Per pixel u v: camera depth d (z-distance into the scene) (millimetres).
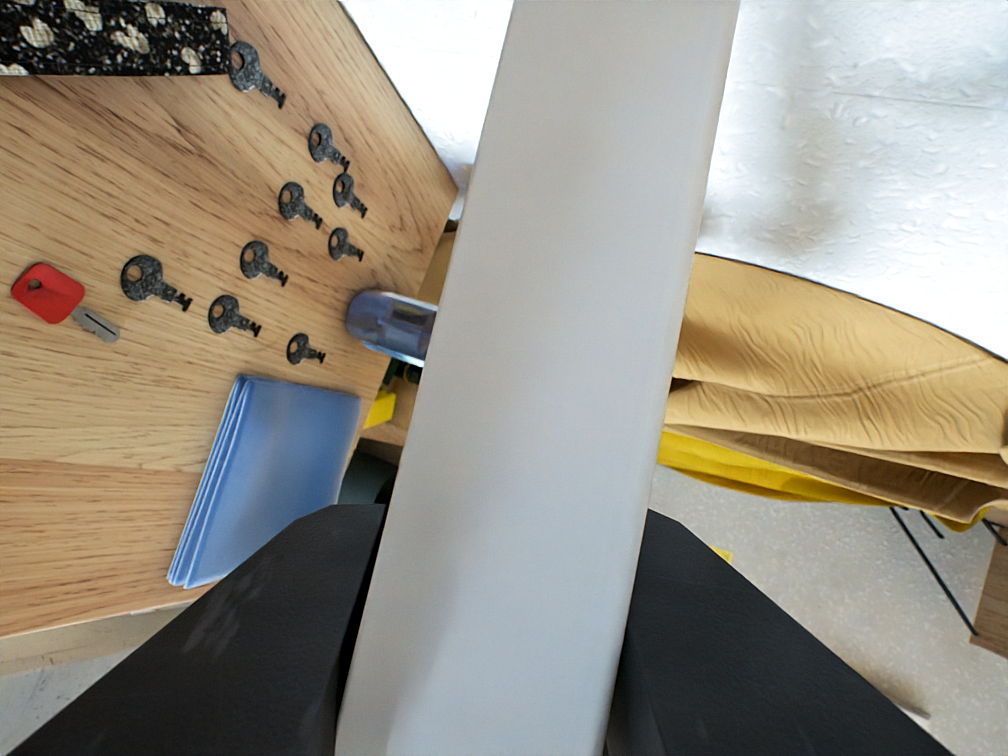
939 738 1163
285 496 436
